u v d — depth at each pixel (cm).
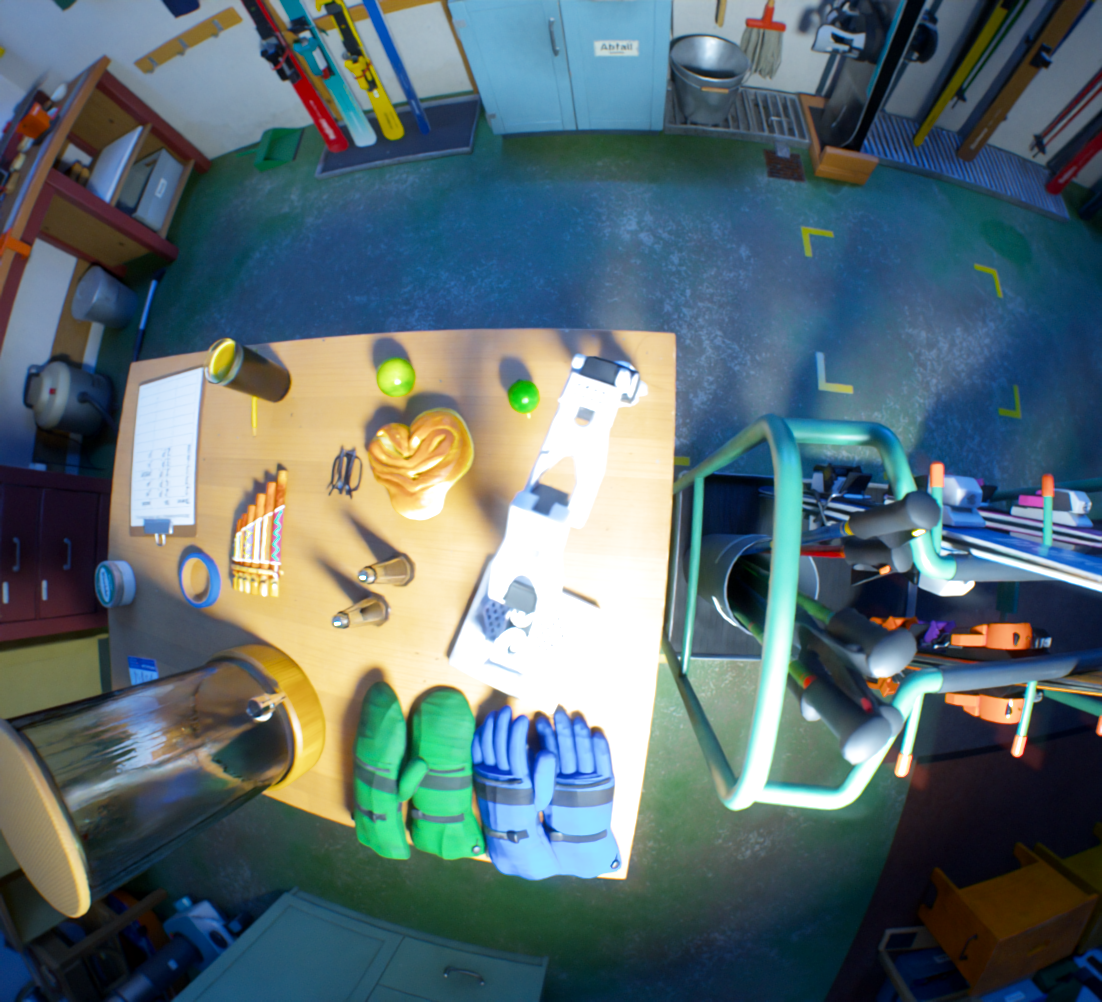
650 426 61.6
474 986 106.7
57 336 155.2
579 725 57.4
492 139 154.4
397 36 128.0
